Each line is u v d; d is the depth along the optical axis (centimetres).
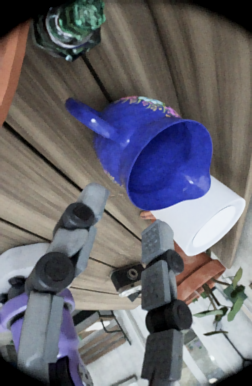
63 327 23.7
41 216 27.3
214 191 22.4
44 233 29.8
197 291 57.8
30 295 5.2
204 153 18.0
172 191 20.5
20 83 16.1
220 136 23.6
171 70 22.2
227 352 185.1
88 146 24.1
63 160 23.6
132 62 19.8
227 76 15.8
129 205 36.3
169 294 7.5
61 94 18.6
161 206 19.5
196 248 27.0
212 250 88.7
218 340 196.6
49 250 6.4
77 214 7.3
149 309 8.0
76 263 6.1
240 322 196.8
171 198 20.1
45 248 29.9
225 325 202.2
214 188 22.9
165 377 5.2
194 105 23.7
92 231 7.4
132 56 19.4
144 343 237.4
